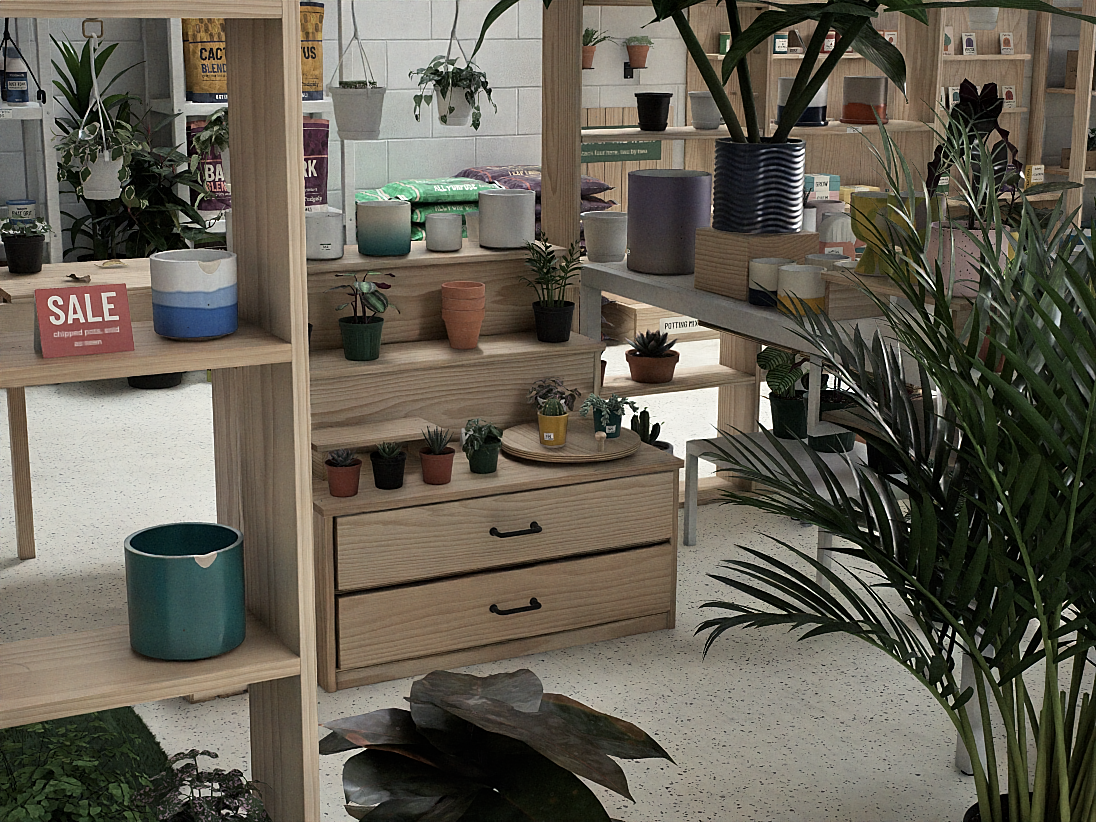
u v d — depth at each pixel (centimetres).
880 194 355.5
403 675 363.5
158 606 182.4
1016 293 267.4
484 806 201.8
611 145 772.5
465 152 741.1
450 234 412.5
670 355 482.1
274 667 184.9
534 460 382.0
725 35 769.8
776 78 804.5
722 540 457.6
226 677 182.5
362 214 403.9
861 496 250.7
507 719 201.4
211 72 638.4
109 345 172.2
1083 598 245.4
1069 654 229.8
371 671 359.8
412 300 407.3
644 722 342.4
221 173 648.8
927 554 236.5
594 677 364.9
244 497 198.0
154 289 178.1
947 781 317.7
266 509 191.2
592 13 755.3
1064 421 221.0
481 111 740.6
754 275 370.3
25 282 403.2
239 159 186.8
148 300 400.6
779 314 364.0
